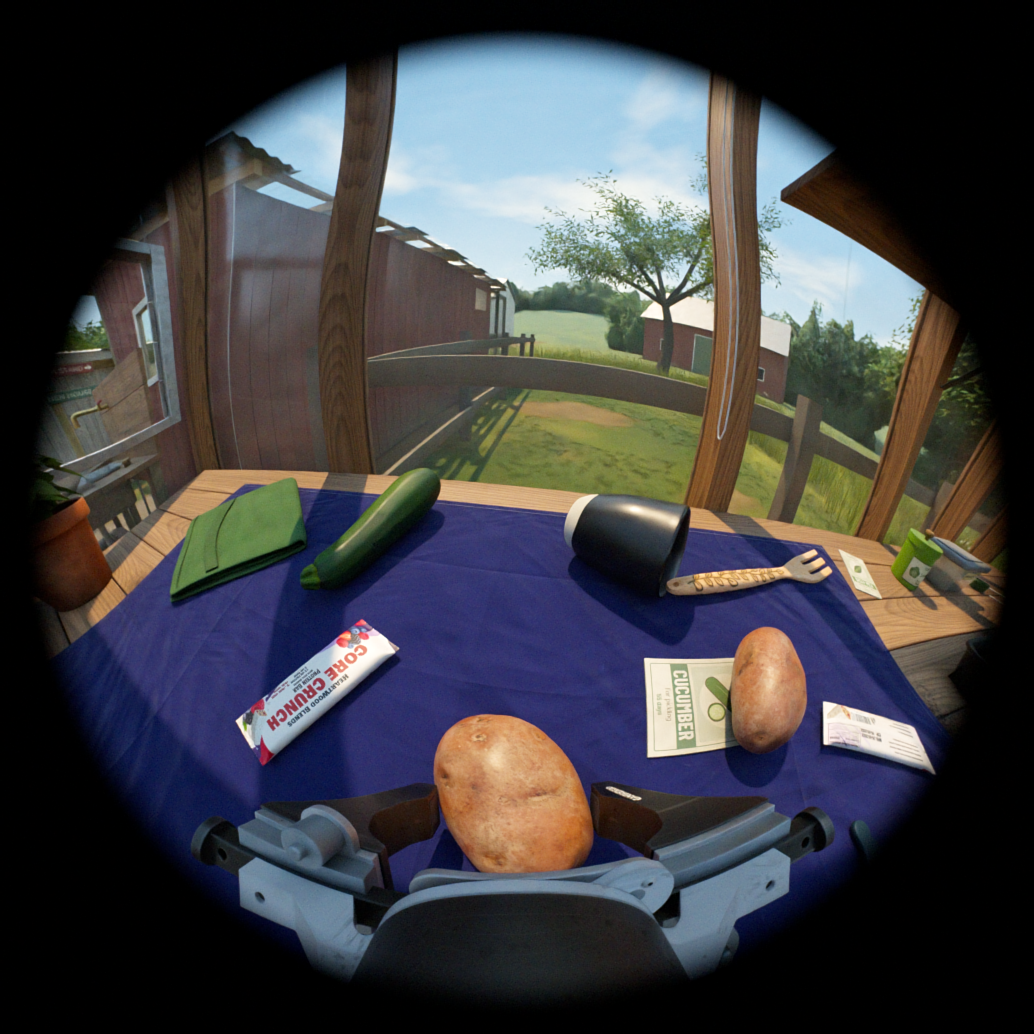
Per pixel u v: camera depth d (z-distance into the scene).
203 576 0.225
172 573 0.232
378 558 0.313
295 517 0.333
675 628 0.250
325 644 0.217
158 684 0.114
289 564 0.290
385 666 0.210
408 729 0.170
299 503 0.368
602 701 0.196
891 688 0.122
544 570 0.312
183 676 0.135
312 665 0.183
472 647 0.233
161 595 0.196
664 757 0.153
